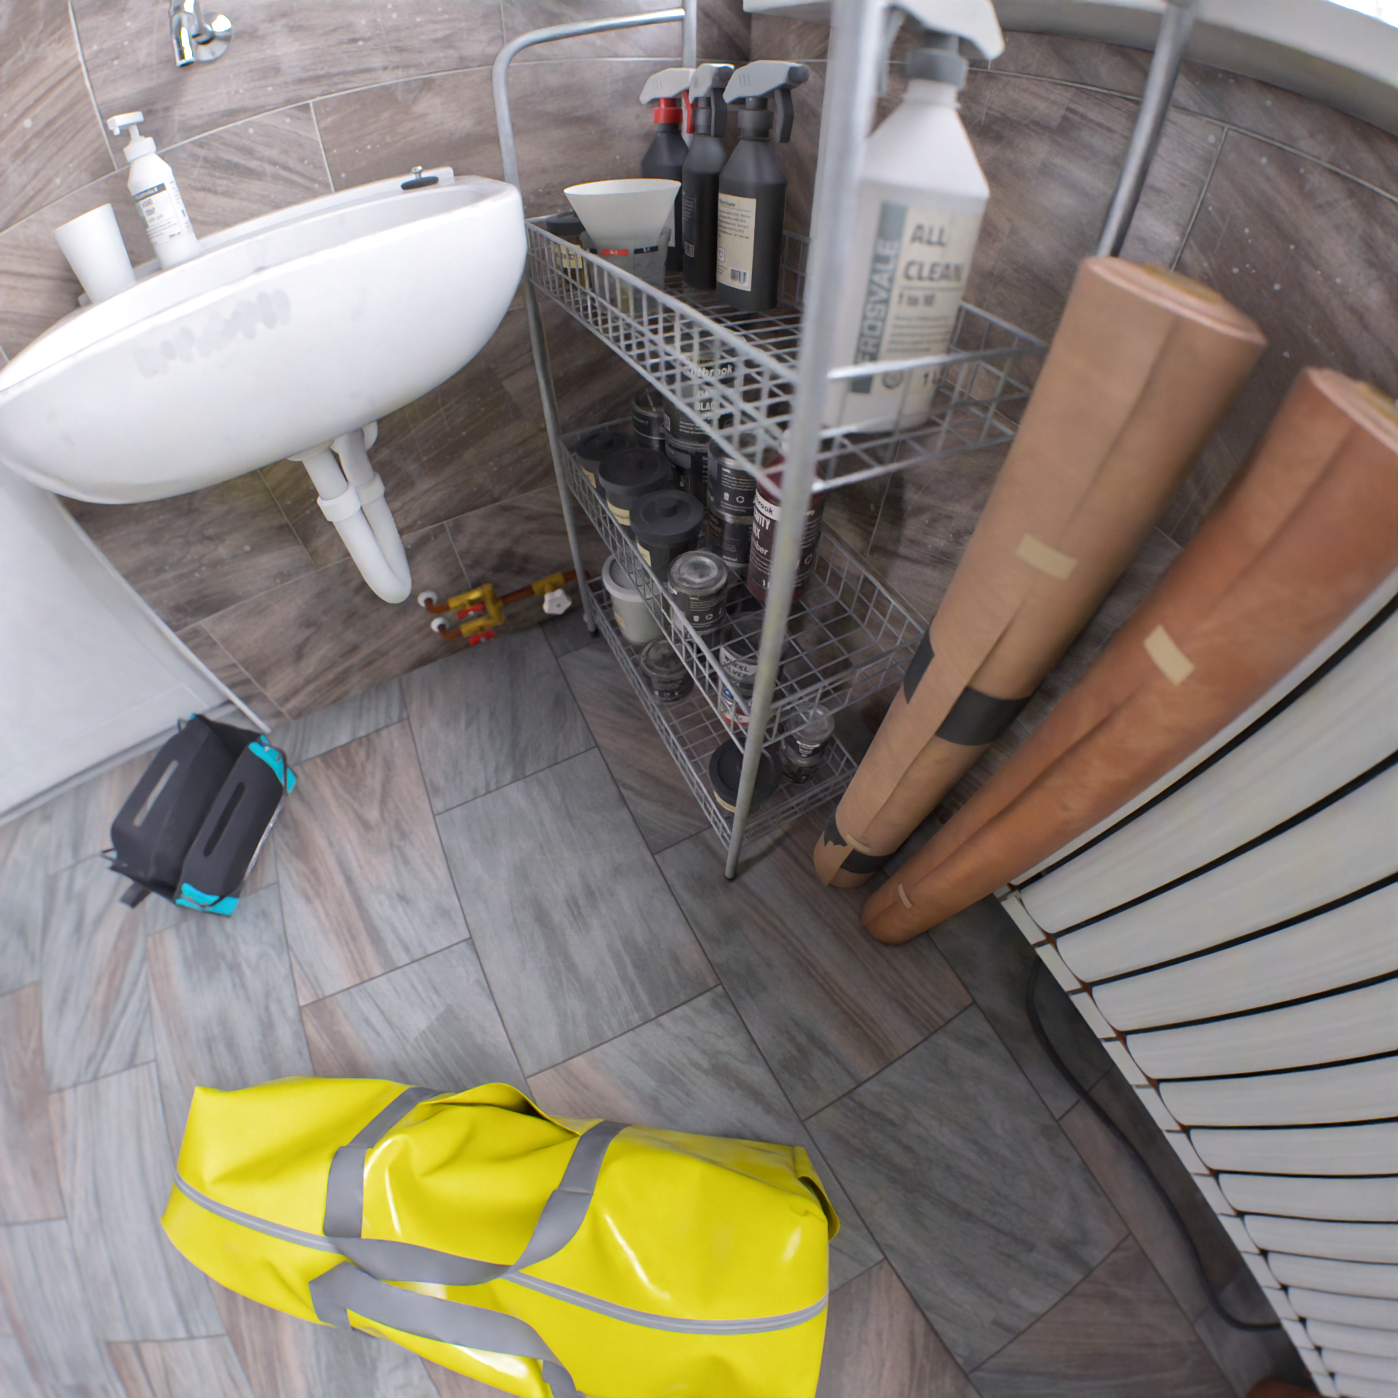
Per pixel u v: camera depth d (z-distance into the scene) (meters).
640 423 0.807
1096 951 0.562
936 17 0.179
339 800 0.996
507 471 0.957
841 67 0.142
